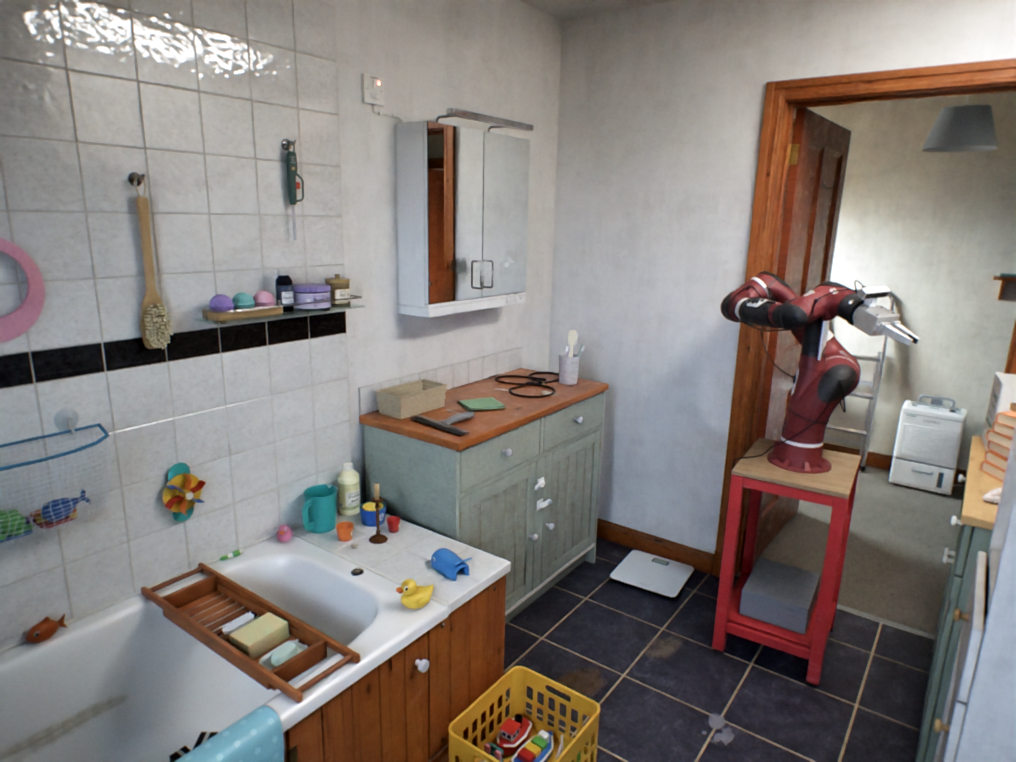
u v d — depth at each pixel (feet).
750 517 8.720
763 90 8.215
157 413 5.694
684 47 8.680
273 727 4.363
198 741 5.313
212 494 6.245
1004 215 12.220
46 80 4.669
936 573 9.948
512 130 9.108
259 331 6.373
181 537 6.065
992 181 12.232
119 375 5.389
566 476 8.920
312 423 7.073
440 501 7.111
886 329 6.074
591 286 10.147
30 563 5.083
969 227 12.561
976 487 5.986
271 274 6.378
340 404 7.346
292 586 6.443
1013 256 12.253
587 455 9.328
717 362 9.199
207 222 5.783
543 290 10.395
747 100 8.346
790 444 7.527
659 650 8.041
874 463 14.245
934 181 12.750
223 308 5.716
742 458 7.806
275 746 4.374
